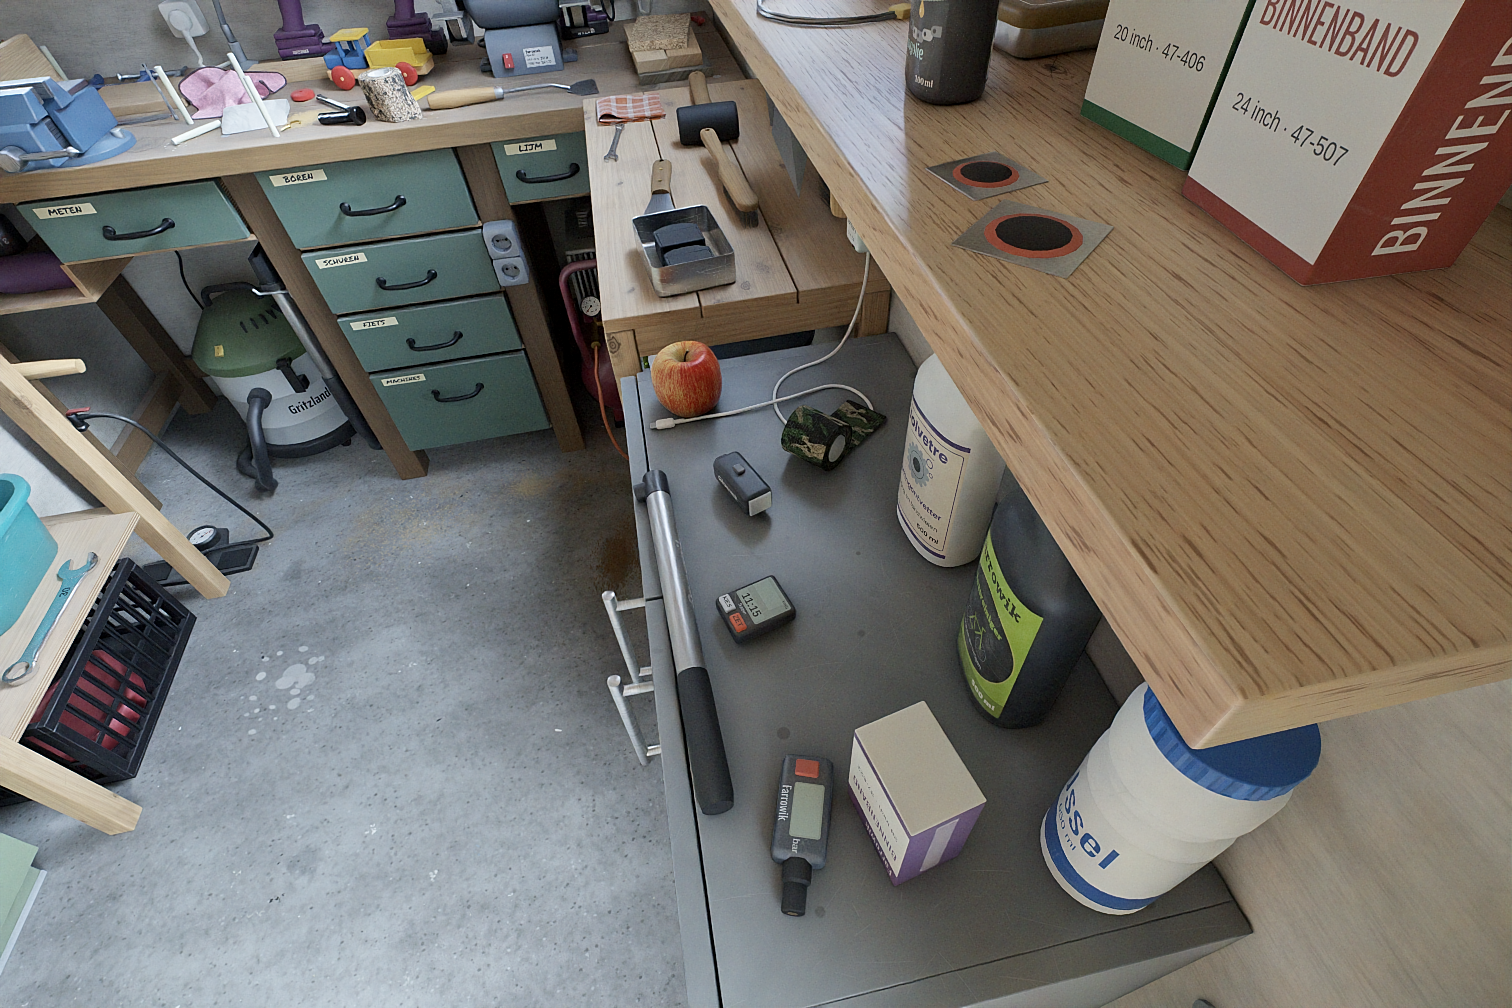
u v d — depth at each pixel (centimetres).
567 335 223.7
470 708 149.4
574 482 194.4
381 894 125.6
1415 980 32.3
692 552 64.2
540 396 190.9
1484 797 27.9
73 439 137.8
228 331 176.0
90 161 128.1
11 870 118.8
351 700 152.2
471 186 146.5
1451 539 14.3
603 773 138.4
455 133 135.0
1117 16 27.4
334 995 115.6
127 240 139.2
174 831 135.0
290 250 148.6
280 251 148.4
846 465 70.9
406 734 146.2
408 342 165.3
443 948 119.3
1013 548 41.7
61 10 157.1
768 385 80.3
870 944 42.7
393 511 190.3
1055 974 41.2
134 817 136.1
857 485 68.9
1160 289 21.1
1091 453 16.5
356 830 133.4
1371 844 33.3
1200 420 17.1
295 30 157.6
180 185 134.2
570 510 187.2
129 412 206.1
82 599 134.4
